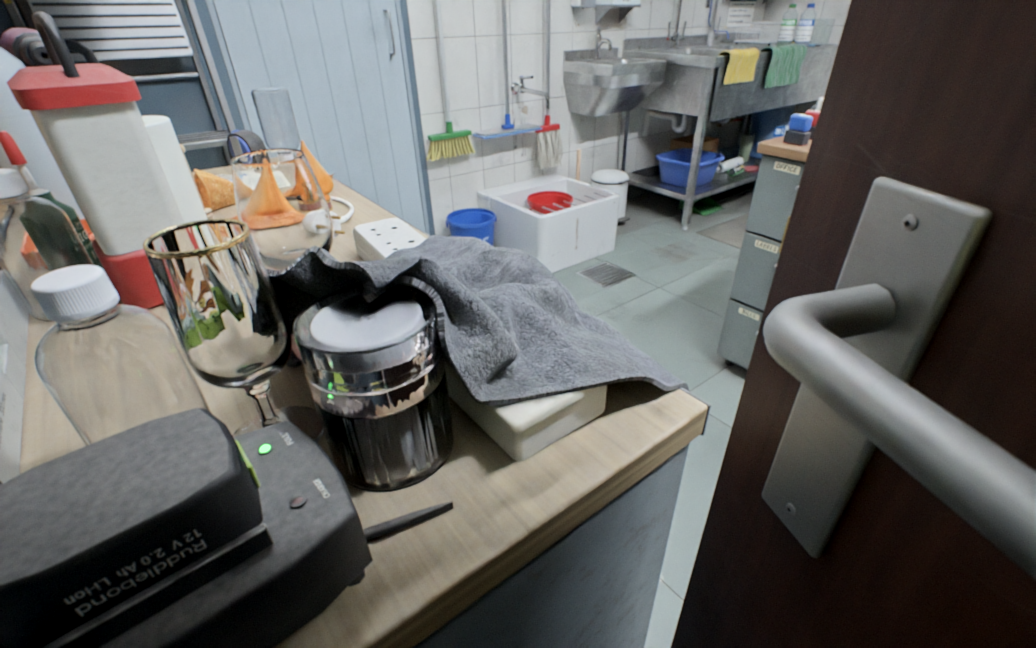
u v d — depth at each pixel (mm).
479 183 2623
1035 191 144
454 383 361
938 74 164
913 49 170
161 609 196
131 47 1531
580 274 2465
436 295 289
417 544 276
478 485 310
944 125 164
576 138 2906
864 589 228
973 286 164
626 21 2725
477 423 352
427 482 312
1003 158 150
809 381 158
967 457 119
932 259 169
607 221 2565
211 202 723
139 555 185
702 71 2552
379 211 736
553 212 2532
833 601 248
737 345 1710
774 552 287
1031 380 153
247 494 213
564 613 369
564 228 2392
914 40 169
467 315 303
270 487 247
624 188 2923
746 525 309
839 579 242
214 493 199
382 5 1991
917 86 171
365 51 2022
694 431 373
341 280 323
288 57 1868
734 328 1695
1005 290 155
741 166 3191
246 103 1847
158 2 1547
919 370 186
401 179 2345
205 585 205
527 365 339
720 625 360
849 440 215
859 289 186
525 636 343
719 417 1594
